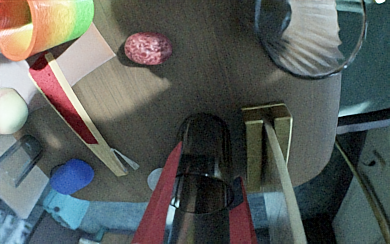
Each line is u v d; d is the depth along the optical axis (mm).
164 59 172
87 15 165
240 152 254
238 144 247
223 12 162
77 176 293
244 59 184
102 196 388
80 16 154
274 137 169
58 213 1165
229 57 186
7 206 2847
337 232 1273
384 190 658
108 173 329
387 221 591
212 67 195
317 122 210
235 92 206
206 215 187
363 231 733
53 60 202
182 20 171
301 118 211
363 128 417
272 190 164
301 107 203
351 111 381
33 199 948
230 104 216
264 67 185
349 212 949
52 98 229
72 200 1331
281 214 124
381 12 226
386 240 309
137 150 280
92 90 231
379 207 662
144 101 230
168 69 203
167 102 226
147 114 240
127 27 181
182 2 161
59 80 208
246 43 175
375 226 617
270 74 188
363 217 757
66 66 215
